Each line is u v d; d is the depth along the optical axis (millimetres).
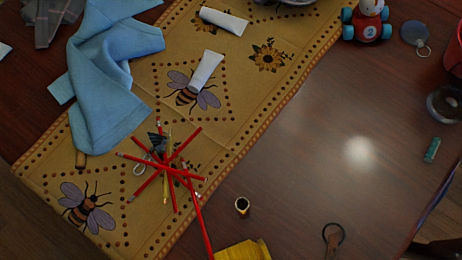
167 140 752
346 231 695
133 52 806
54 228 1471
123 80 790
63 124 784
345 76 803
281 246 689
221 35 847
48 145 769
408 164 734
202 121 777
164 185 725
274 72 811
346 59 817
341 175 730
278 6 868
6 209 1502
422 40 818
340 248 685
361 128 762
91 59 799
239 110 783
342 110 777
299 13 860
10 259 1436
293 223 702
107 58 778
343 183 725
